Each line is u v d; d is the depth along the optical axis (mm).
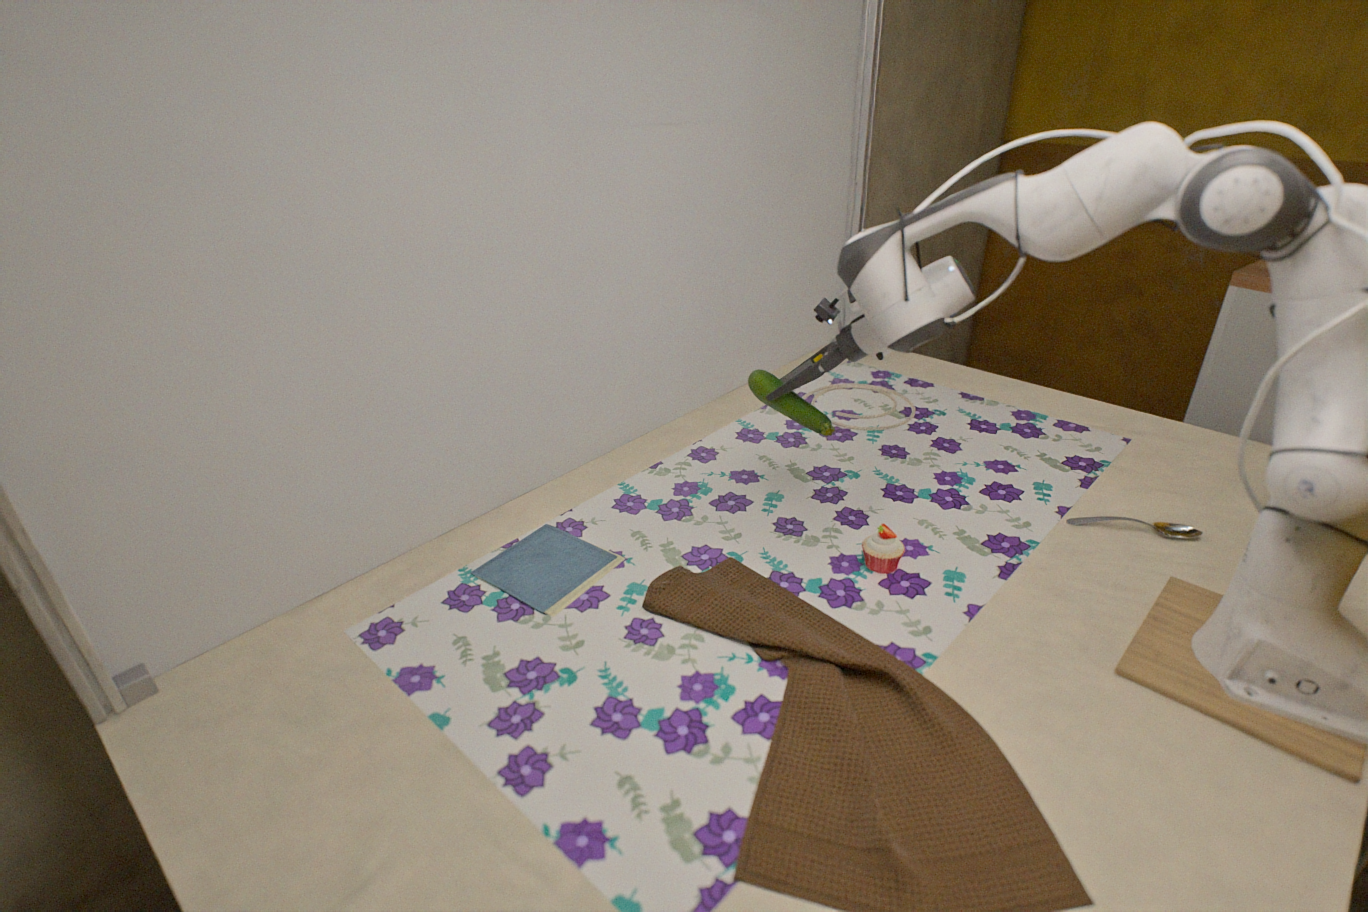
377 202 1116
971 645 1112
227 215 982
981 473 1528
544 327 1415
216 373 1034
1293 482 829
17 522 893
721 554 1320
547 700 1044
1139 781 907
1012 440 1643
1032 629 1137
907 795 897
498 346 1354
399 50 1070
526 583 1262
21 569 919
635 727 999
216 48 917
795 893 800
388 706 1044
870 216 2488
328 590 1266
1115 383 3160
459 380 1318
